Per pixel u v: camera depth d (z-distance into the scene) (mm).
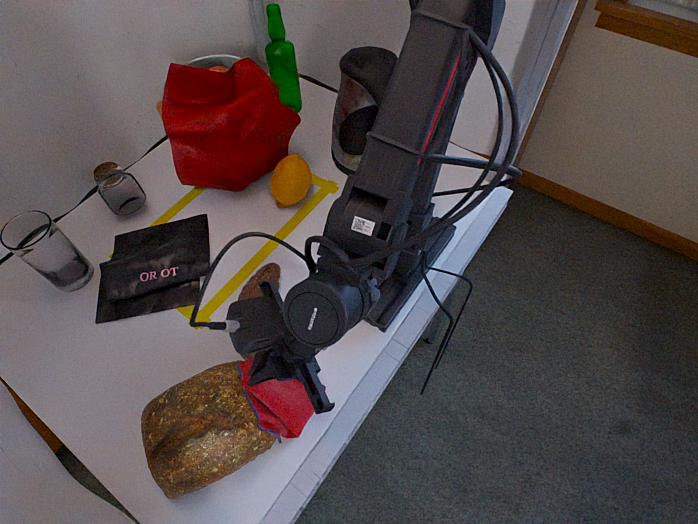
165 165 891
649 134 1513
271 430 554
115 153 853
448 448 1376
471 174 862
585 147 1688
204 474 520
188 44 875
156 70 850
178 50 864
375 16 825
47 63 675
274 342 420
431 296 717
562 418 1419
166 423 530
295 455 585
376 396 647
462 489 1312
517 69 724
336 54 939
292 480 571
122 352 669
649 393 1457
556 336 1577
